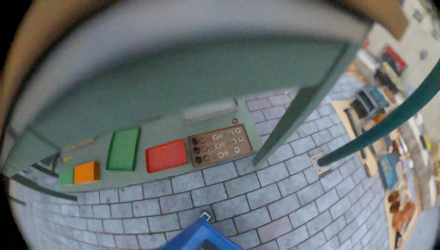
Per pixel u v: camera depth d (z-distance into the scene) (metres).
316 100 0.244
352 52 0.138
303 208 0.661
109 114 0.116
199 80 0.127
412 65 1.134
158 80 0.109
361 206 0.628
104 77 0.081
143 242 0.519
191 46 0.093
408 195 0.552
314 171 0.773
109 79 0.086
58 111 0.073
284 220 0.632
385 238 0.423
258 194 0.707
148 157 0.600
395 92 0.914
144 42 0.057
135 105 0.123
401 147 0.782
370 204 0.620
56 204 0.436
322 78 0.184
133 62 0.085
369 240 0.472
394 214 0.504
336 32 0.081
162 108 0.142
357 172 0.758
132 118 0.137
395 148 0.820
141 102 0.123
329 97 1.119
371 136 0.398
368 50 2.326
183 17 0.054
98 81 0.081
